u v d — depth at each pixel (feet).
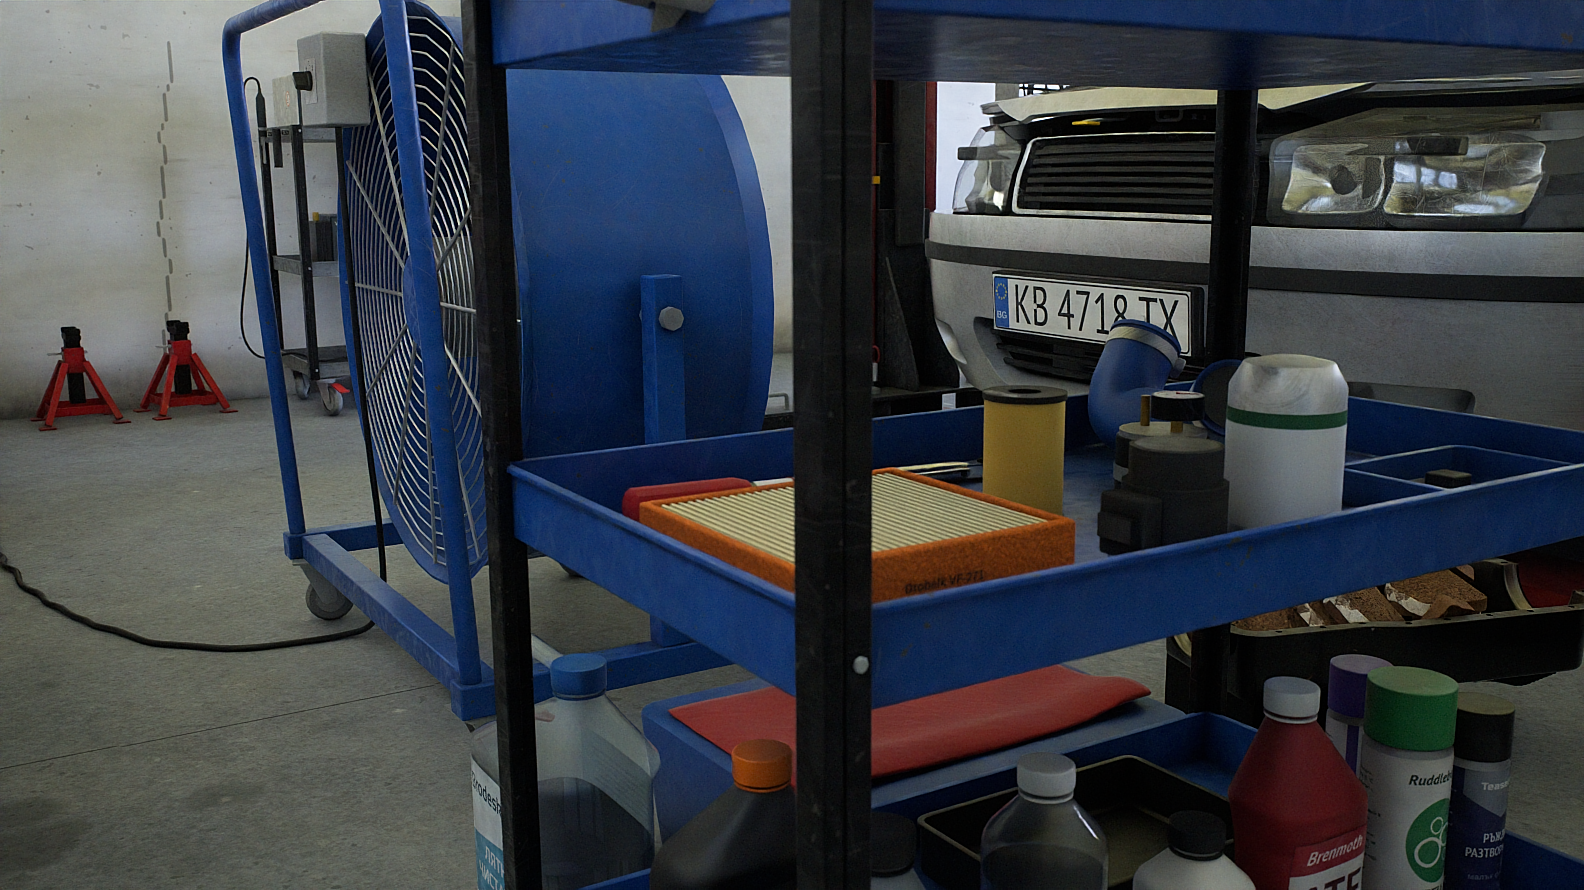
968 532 2.864
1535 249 6.993
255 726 6.403
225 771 5.925
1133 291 8.366
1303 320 7.607
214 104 15.049
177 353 14.629
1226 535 2.727
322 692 6.814
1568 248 6.964
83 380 14.211
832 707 2.250
